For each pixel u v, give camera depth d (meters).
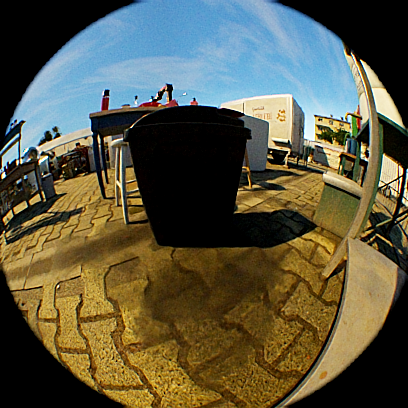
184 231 0.534
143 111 0.883
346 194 0.436
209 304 0.303
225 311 0.282
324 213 0.576
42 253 0.282
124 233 0.565
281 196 1.068
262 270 0.400
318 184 1.654
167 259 0.452
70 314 0.146
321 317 0.185
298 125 2.602
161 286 0.346
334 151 2.782
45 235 0.402
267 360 0.131
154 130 0.307
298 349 0.128
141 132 0.299
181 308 0.286
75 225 0.571
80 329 0.125
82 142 7.032
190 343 0.195
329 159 3.043
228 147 0.401
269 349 0.159
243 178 1.566
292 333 0.180
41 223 0.494
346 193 0.435
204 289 0.349
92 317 0.185
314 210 0.812
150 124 0.298
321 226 0.604
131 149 0.325
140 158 0.345
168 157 0.383
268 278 0.369
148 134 0.307
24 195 0.510
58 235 0.448
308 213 0.770
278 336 0.186
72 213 0.702
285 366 0.095
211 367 0.134
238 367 0.129
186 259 0.454
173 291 0.335
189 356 0.162
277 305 0.275
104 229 0.575
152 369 0.111
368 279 0.087
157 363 0.130
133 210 0.792
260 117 2.954
